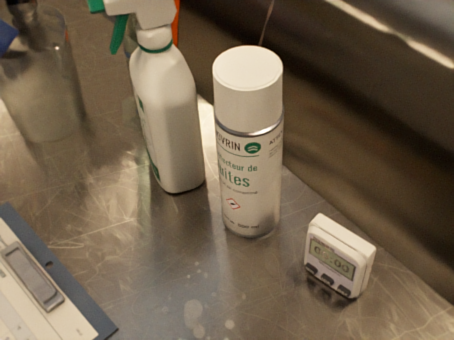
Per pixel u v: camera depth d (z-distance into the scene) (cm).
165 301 60.0
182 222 66.5
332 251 55.3
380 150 77.9
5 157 74.8
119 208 68.3
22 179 72.1
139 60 59.2
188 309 59.3
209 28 98.2
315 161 89.4
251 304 59.3
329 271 58.1
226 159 56.2
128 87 82.6
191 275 61.9
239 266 62.3
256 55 51.6
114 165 72.9
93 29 92.4
